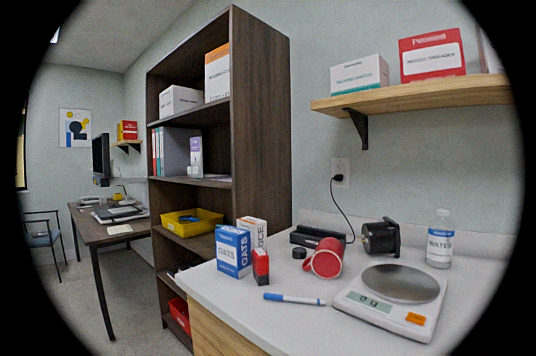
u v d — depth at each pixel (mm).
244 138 842
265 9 1131
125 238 1398
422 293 411
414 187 738
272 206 978
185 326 1287
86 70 2520
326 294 494
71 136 2446
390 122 778
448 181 667
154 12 1660
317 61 955
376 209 829
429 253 586
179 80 1531
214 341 537
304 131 1021
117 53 2288
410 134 737
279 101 995
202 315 565
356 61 688
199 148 1126
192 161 1180
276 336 370
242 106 830
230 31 785
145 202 1962
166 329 1466
